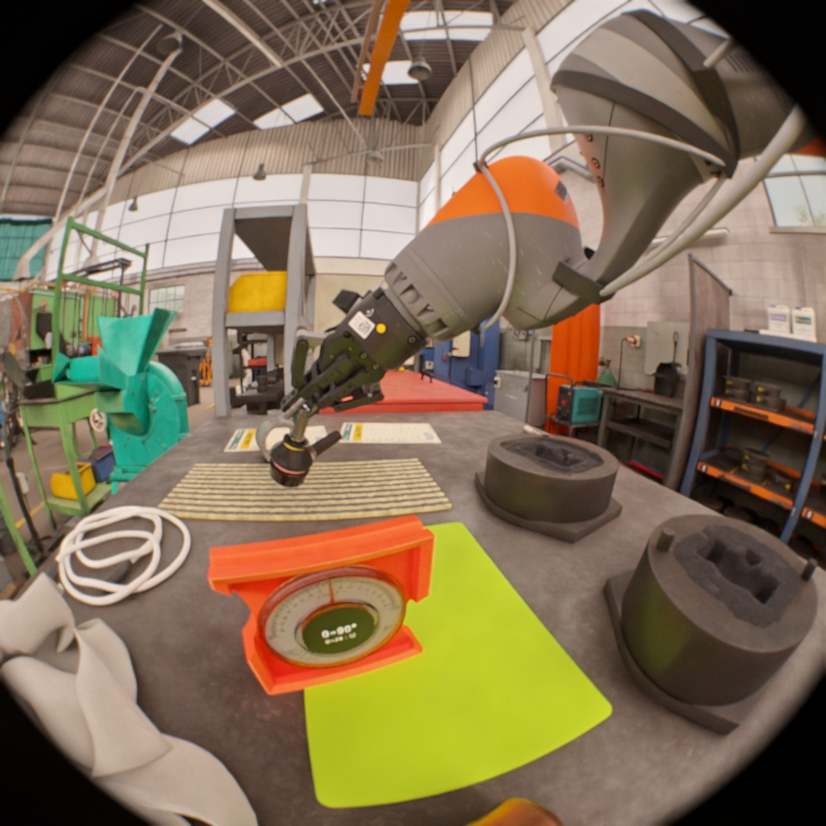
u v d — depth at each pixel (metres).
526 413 2.774
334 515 0.334
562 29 1.600
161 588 0.173
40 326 1.993
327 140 8.095
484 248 0.215
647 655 0.108
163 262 7.522
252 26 2.403
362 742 0.092
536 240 0.202
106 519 0.224
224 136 6.790
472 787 0.063
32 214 3.348
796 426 0.633
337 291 1.651
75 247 5.872
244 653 0.141
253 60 3.780
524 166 0.195
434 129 7.543
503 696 0.123
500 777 0.067
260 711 0.100
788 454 0.922
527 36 2.217
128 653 0.098
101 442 2.508
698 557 0.135
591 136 0.113
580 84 0.087
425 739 0.096
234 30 2.292
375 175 8.903
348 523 0.327
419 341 0.278
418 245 0.239
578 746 0.075
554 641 0.161
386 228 9.473
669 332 1.998
